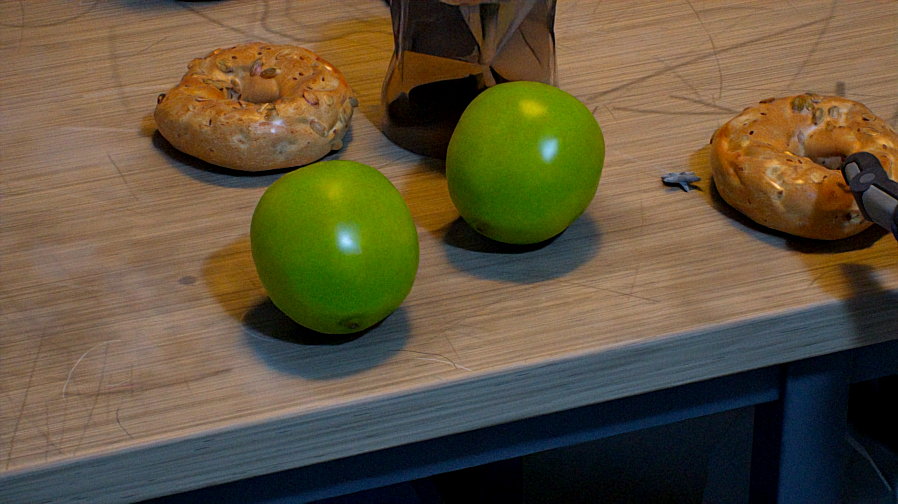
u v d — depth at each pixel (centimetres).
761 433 106.6
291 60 111.3
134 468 91.1
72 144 110.8
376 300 94.0
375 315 94.6
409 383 93.9
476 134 99.7
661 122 111.9
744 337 98.0
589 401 97.0
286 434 92.7
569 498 164.5
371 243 93.4
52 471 89.9
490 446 99.7
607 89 114.8
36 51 118.9
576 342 96.2
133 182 107.7
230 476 92.8
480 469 154.2
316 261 93.0
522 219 99.5
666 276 100.4
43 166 109.0
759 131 105.2
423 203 105.8
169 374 94.6
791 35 119.5
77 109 113.7
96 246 103.0
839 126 106.2
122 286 100.2
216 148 106.8
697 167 108.2
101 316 98.3
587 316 97.9
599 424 101.1
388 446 94.7
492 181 99.0
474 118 100.3
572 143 99.3
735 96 114.0
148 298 99.4
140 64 117.6
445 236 103.4
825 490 106.7
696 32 119.9
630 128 111.4
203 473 92.3
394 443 94.7
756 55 117.6
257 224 94.8
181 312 98.5
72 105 114.0
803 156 103.1
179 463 91.7
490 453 99.9
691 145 110.0
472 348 96.0
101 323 97.8
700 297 99.0
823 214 101.2
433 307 98.6
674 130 111.2
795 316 98.4
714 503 146.9
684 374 97.9
